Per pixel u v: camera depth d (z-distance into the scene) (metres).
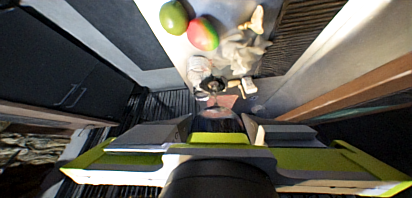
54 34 0.789
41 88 0.687
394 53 0.213
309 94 0.421
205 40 0.240
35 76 0.672
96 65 1.044
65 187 1.046
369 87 0.232
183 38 0.289
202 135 0.060
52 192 1.017
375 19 0.229
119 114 1.198
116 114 1.163
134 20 0.828
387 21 0.215
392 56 0.216
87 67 0.965
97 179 0.065
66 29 0.860
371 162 0.058
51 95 0.724
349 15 0.262
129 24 0.853
